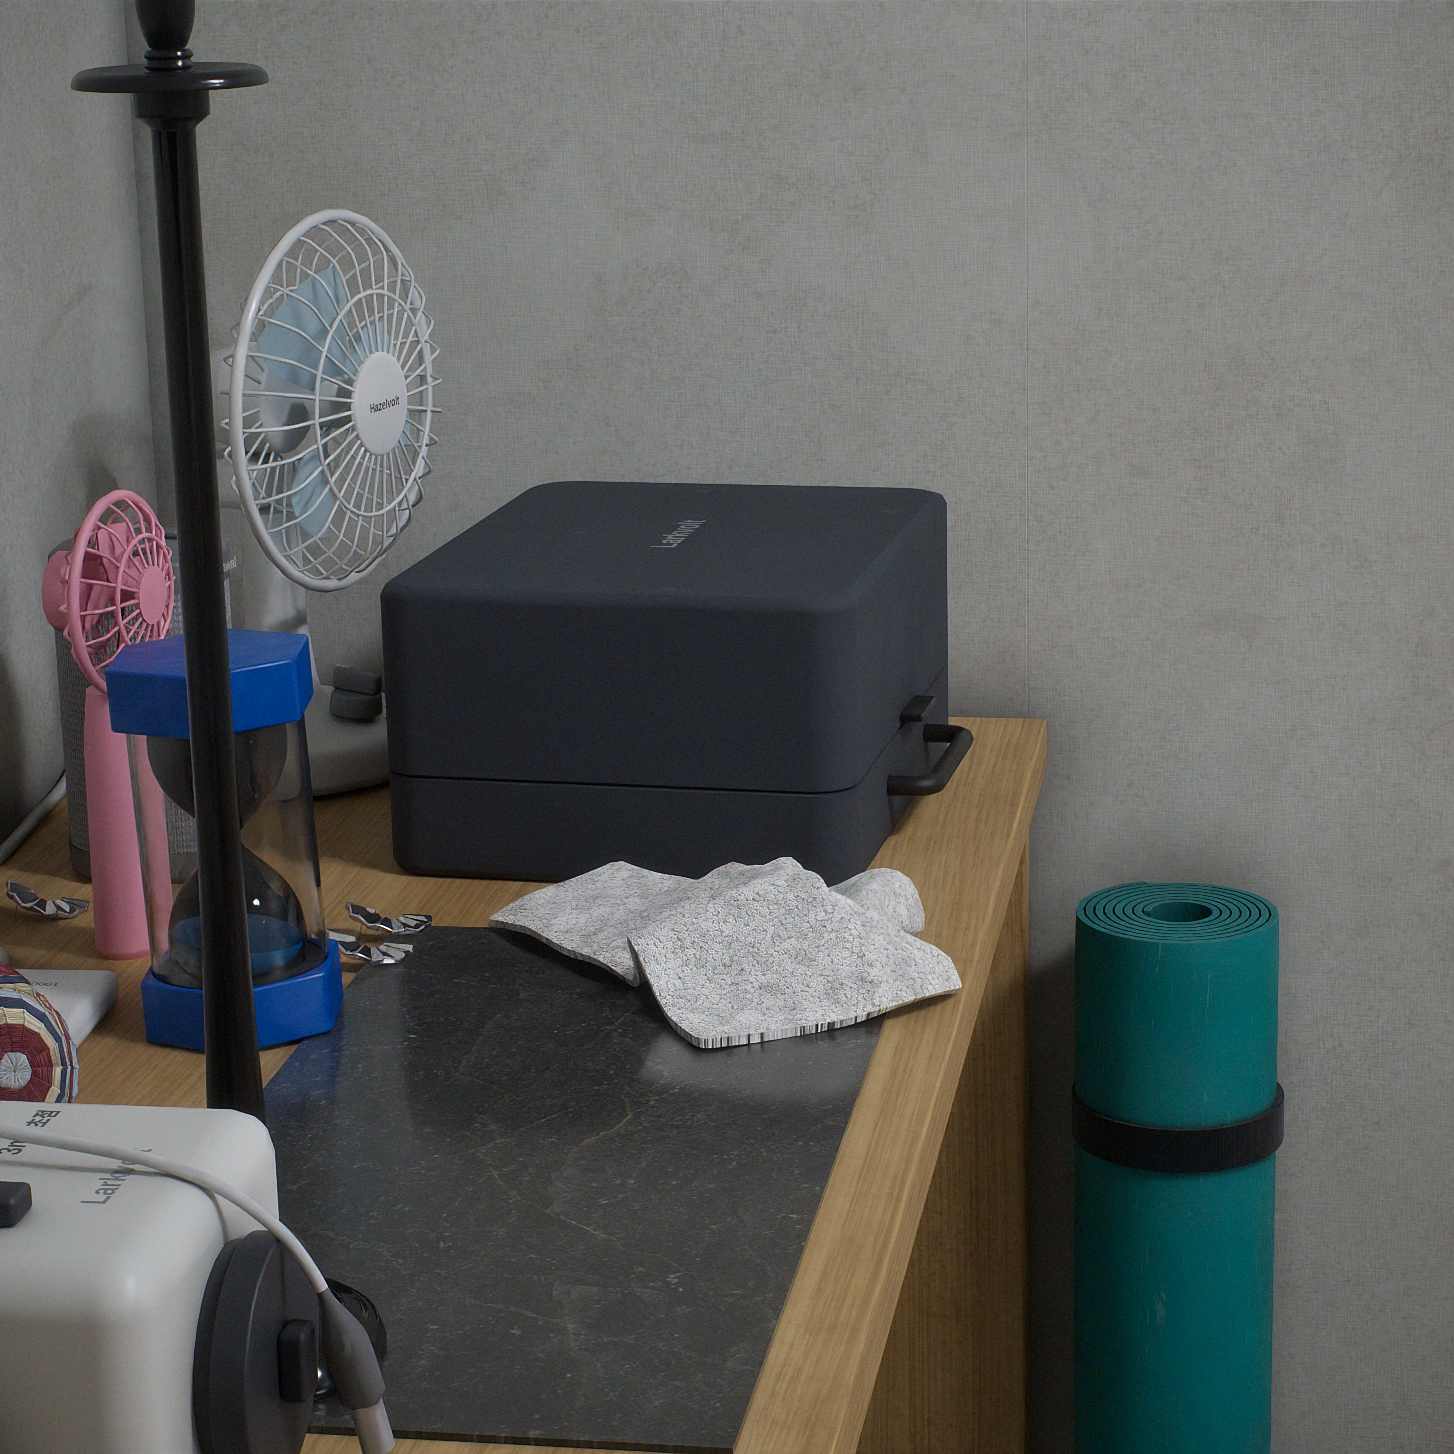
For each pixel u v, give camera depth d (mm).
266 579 1806
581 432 1924
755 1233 1214
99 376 1877
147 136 1922
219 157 1918
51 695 1814
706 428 1912
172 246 1029
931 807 1741
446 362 1927
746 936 1443
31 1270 859
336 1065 1390
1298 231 1832
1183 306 1852
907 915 1514
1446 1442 1993
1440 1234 1962
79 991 1446
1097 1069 1849
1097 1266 1878
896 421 1893
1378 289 1833
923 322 1877
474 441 1936
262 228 1924
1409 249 1825
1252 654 1894
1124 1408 1884
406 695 1622
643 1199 1247
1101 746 1921
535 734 1611
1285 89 1814
